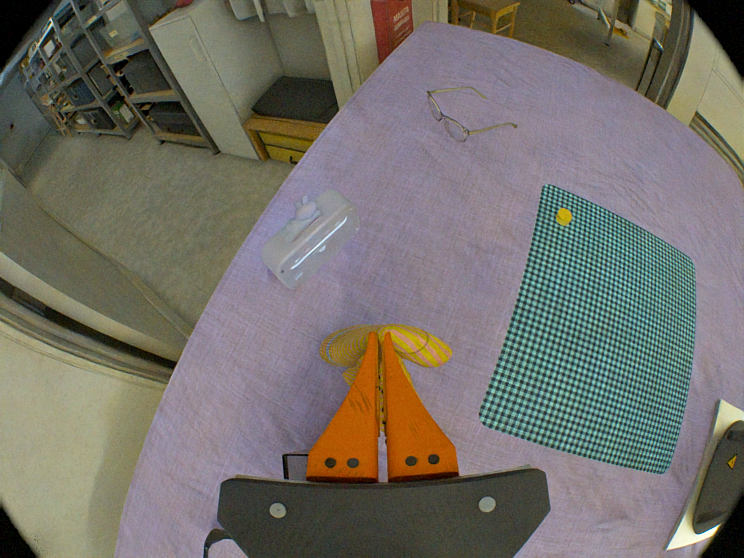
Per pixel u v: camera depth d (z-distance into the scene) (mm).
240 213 1601
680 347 349
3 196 389
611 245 430
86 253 961
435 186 503
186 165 1834
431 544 78
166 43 991
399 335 188
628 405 339
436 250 462
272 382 419
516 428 359
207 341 451
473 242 460
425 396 391
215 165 1780
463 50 666
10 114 2054
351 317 440
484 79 608
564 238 444
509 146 523
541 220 460
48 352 331
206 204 1665
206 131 1647
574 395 361
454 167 515
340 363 268
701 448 270
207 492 365
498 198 483
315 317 446
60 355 351
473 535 79
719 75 296
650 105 561
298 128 1382
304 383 414
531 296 419
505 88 591
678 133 518
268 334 444
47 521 252
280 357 430
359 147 554
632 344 370
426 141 543
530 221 463
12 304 269
